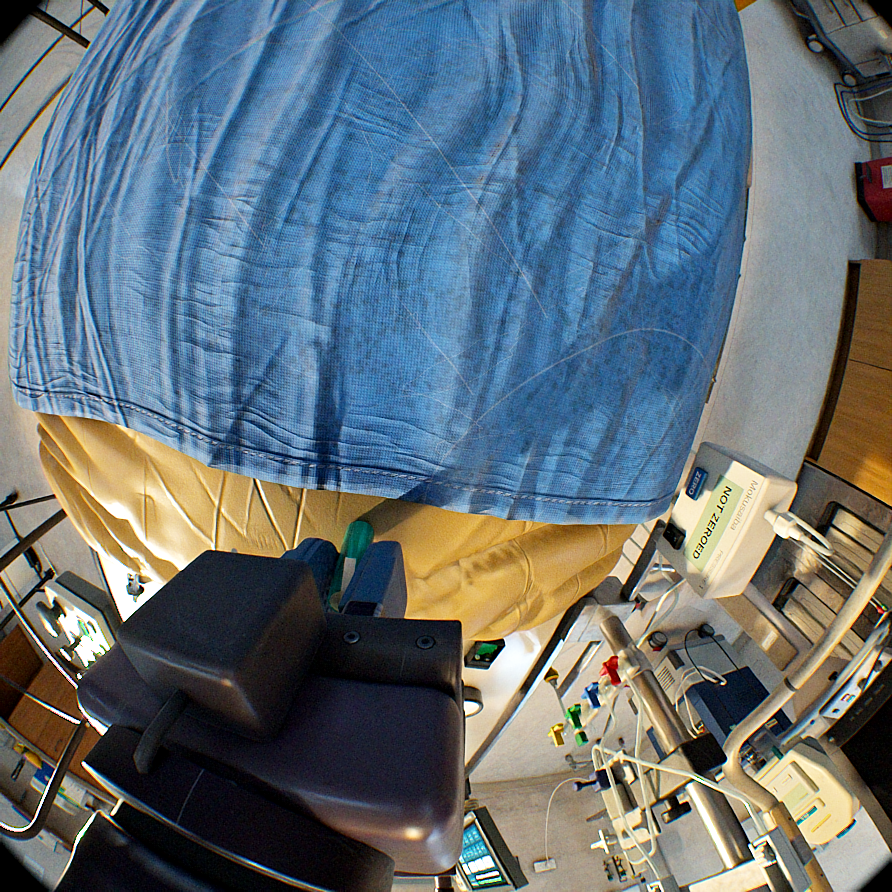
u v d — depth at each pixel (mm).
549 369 146
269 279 121
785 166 819
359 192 114
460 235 123
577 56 94
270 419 139
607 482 167
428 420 147
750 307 1038
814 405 1241
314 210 114
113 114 71
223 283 118
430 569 184
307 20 76
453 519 172
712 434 1201
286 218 113
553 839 1615
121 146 82
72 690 1169
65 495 146
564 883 1199
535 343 142
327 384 137
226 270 116
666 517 1306
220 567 64
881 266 767
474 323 136
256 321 126
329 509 163
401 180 113
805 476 1347
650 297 139
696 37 82
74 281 101
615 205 123
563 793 2060
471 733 384
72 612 260
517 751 1945
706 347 147
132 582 240
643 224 126
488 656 310
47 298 98
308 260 120
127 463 142
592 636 340
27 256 84
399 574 135
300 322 128
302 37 80
